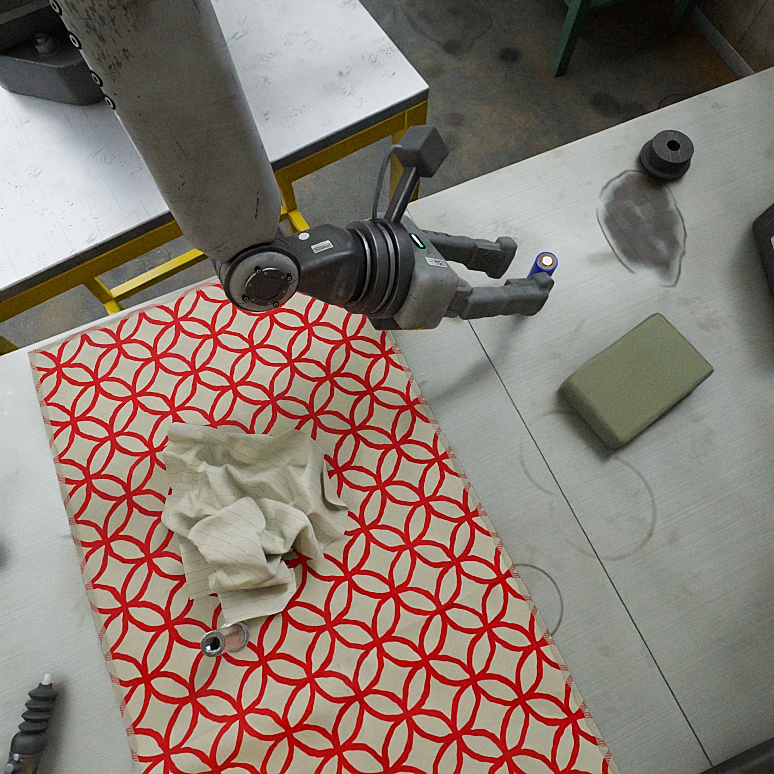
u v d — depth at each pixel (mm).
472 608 432
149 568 440
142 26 227
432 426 479
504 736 404
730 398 490
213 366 495
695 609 434
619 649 425
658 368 469
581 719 409
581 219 549
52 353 498
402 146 363
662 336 478
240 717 405
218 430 447
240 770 396
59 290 544
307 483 428
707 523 456
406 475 465
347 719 406
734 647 426
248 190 297
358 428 478
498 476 467
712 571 444
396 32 1844
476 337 508
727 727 408
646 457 473
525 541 450
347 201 1628
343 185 1646
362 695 409
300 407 483
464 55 1814
